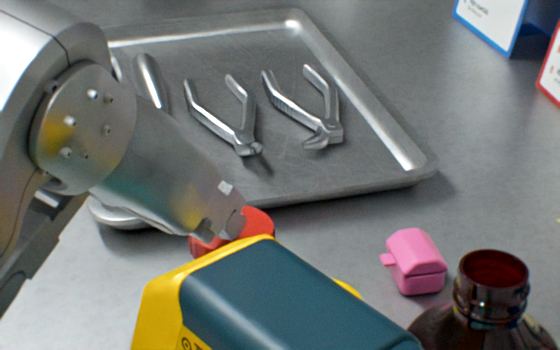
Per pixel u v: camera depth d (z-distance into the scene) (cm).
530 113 76.2
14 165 28.6
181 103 77.0
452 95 78.9
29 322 54.5
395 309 55.6
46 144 29.0
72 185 32.4
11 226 29.1
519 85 80.5
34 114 28.6
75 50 29.1
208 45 86.6
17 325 54.3
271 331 25.0
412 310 55.5
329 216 63.7
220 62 83.6
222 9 94.5
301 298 26.1
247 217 52.8
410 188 66.7
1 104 27.6
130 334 53.7
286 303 25.9
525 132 73.6
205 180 39.0
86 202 65.0
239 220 47.1
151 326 28.4
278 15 90.1
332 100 74.8
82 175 32.1
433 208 64.6
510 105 77.4
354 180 64.1
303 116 73.1
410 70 82.9
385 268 58.9
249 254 27.8
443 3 96.1
